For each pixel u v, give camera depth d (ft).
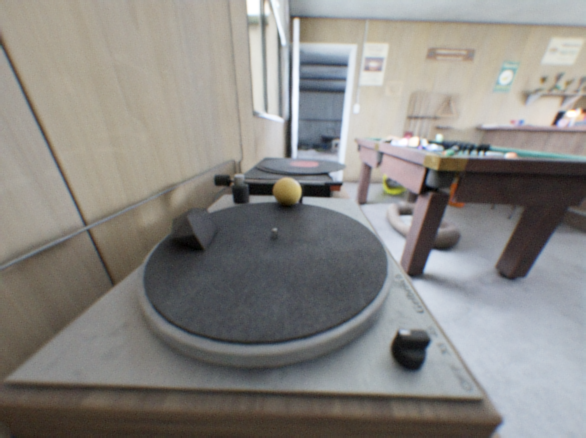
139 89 1.094
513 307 3.963
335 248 0.806
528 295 4.270
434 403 0.437
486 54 9.978
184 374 0.458
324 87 28.032
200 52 1.701
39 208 0.696
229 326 0.481
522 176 3.371
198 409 0.419
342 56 20.242
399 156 4.485
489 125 10.707
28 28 0.653
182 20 1.445
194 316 0.503
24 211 0.658
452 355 0.516
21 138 0.646
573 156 3.879
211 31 1.881
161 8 1.236
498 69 10.221
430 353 0.519
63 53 0.749
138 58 1.081
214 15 1.930
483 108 10.945
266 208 1.170
